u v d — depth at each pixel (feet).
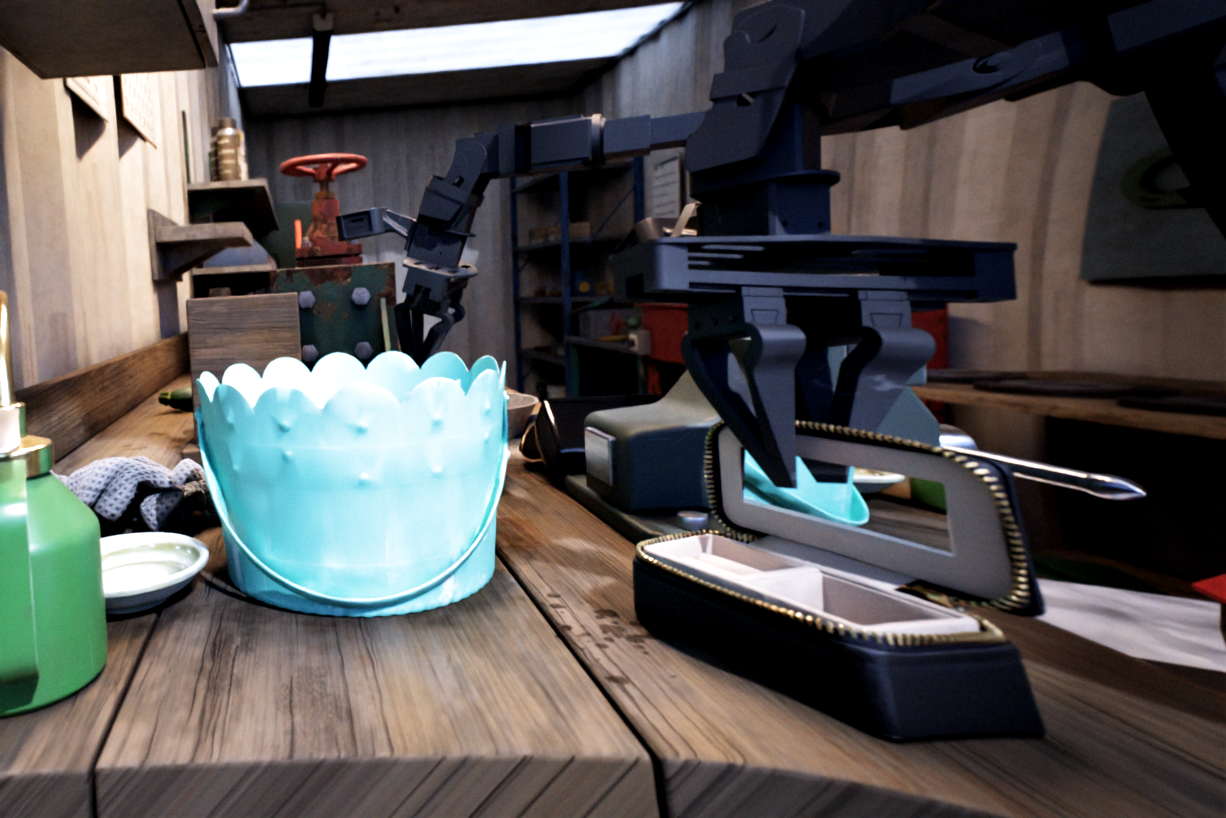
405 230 2.425
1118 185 7.456
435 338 2.318
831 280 1.204
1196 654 2.219
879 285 1.211
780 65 1.219
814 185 1.243
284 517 1.349
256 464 1.367
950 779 0.954
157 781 0.959
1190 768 1.060
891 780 0.936
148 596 1.352
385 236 18.635
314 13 11.964
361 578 1.321
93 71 3.096
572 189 18.148
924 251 1.245
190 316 2.629
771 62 1.231
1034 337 8.051
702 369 1.273
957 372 7.470
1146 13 1.680
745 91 1.247
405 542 1.318
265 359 2.630
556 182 16.584
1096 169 7.563
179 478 2.010
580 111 18.026
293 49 13.729
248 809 0.957
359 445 1.284
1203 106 1.765
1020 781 0.974
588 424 1.876
